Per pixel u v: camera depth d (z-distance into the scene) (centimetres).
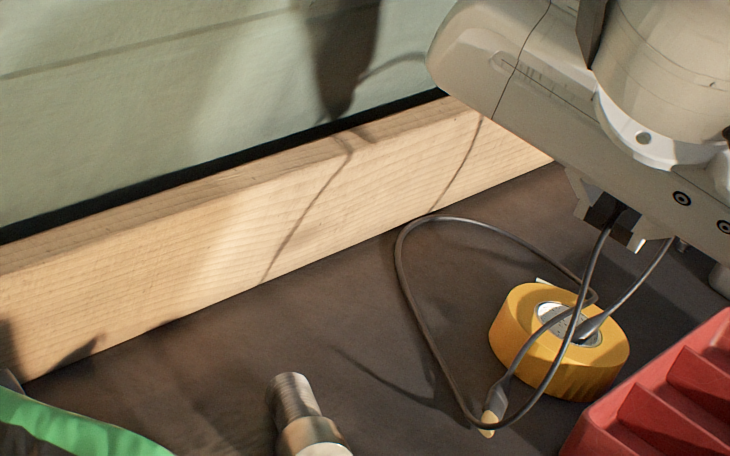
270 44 89.1
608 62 75.2
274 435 87.8
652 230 87.5
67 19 74.9
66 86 77.7
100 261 82.4
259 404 89.2
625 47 73.5
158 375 88.1
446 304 102.7
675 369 103.6
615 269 113.0
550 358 98.3
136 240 83.8
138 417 85.1
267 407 89.3
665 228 85.4
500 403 94.7
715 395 102.8
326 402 91.4
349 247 103.6
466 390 96.7
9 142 76.9
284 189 92.5
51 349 83.8
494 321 101.6
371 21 95.9
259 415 88.5
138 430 84.4
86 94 79.2
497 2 81.3
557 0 79.9
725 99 72.8
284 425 86.0
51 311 81.7
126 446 69.8
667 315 110.9
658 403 97.7
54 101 77.7
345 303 99.0
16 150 77.7
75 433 70.1
